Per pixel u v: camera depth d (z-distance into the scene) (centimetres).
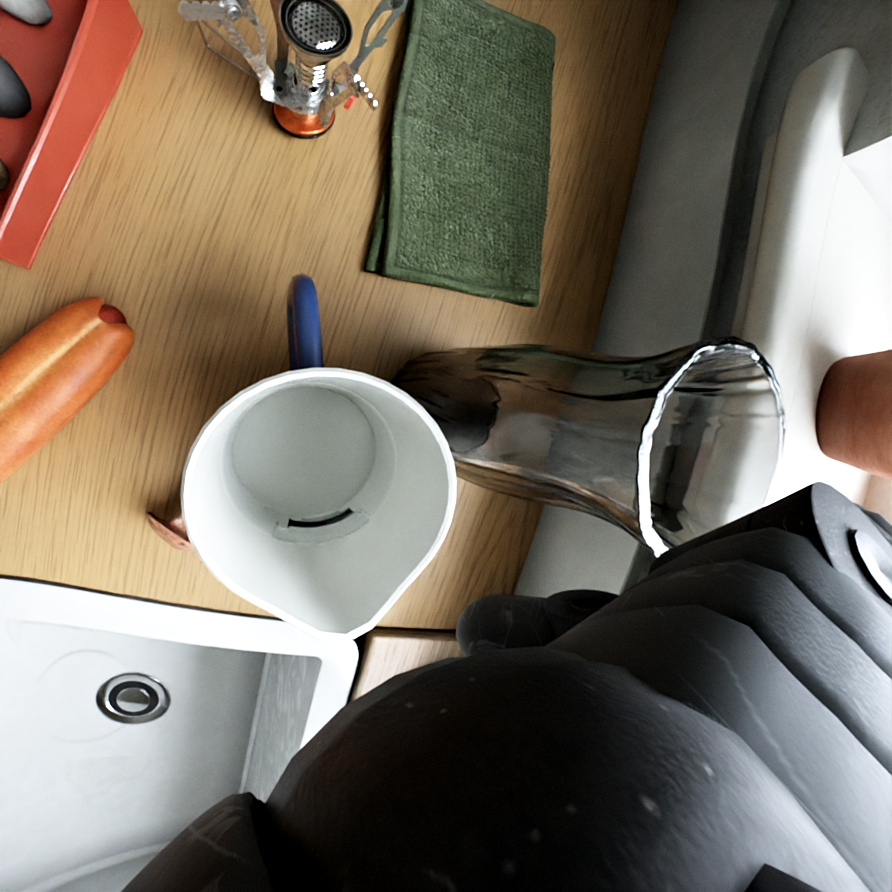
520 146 27.2
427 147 24.9
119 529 22.4
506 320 29.9
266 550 18.7
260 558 17.6
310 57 15.8
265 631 26.6
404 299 27.0
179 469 23.4
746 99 23.2
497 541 32.3
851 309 22.3
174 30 19.4
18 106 16.8
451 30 24.1
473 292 27.4
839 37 22.0
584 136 30.1
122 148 19.4
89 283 20.0
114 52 17.7
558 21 27.8
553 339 31.5
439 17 23.5
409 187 24.8
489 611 8.5
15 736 39.6
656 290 27.8
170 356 22.4
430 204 25.6
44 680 39.9
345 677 29.3
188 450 23.5
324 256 24.8
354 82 15.4
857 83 19.4
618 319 30.8
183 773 47.3
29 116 17.6
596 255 32.0
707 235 24.5
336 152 23.9
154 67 19.3
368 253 25.4
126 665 43.2
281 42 17.9
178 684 45.9
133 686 43.7
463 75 25.0
